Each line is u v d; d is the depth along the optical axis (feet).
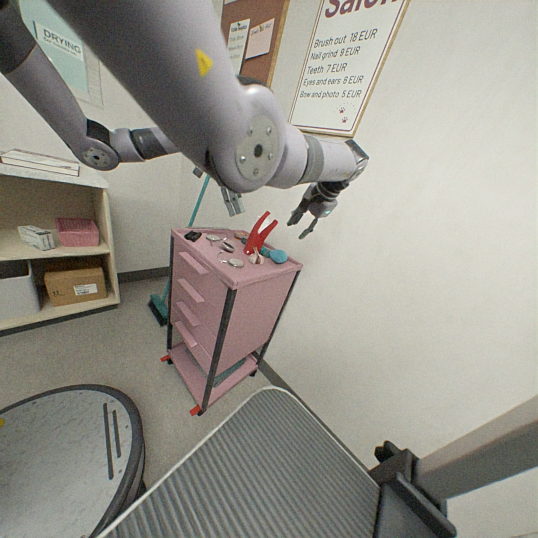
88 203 3.696
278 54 2.418
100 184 2.841
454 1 1.394
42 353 3.030
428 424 2.060
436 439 2.033
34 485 1.468
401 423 2.252
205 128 0.450
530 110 1.272
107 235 3.371
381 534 0.555
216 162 0.529
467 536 1.989
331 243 2.428
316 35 2.054
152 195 4.472
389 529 0.569
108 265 3.922
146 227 4.748
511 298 1.496
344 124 2.044
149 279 5.510
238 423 0.728
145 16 0.285
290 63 2.337
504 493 1.727
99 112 3.211
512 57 1.276
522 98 1.284
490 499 1.805
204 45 0.345
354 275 2.309
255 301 2.185
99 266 3.911
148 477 2.231
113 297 4.111
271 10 2.331
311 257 2.661
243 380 3.661
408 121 1.714
